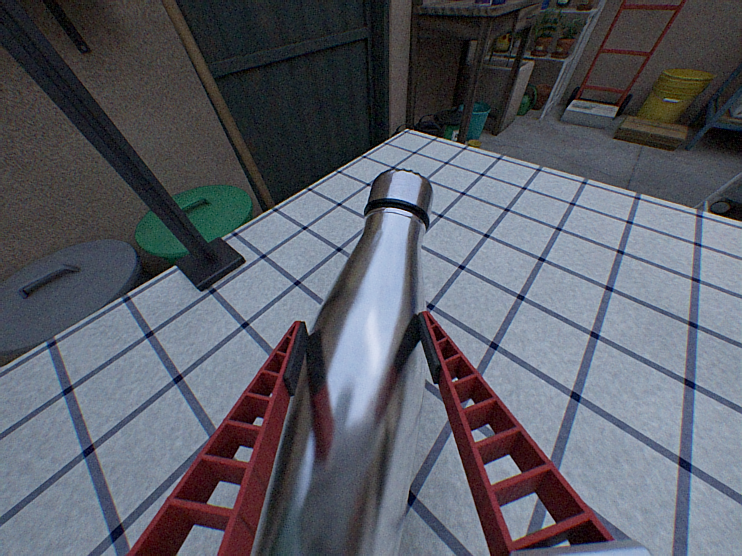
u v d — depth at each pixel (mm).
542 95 2357
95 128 183
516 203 366
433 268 294
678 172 1684
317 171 1565
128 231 877
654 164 1759
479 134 2072
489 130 2207
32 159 652
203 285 282
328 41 1211
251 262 312
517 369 218
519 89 2005
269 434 77
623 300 257
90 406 213
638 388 205
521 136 2120
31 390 223
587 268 285
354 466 93
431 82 1828
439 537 156
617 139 2016
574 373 214
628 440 183
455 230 335
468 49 1912
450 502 166
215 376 224
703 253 292
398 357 108
